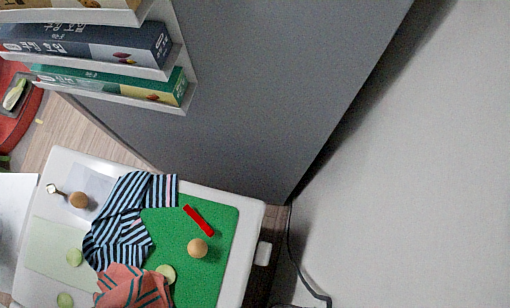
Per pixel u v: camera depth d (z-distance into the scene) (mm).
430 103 242
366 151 423
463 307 134
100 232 612
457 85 197
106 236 609
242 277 598
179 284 588
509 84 134
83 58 349
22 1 237
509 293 103
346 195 480
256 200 649
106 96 442
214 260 604
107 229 615
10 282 666
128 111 690
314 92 415
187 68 425
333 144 710
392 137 327
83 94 456
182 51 382
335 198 555
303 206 1000
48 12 238
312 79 384
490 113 151
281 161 785
